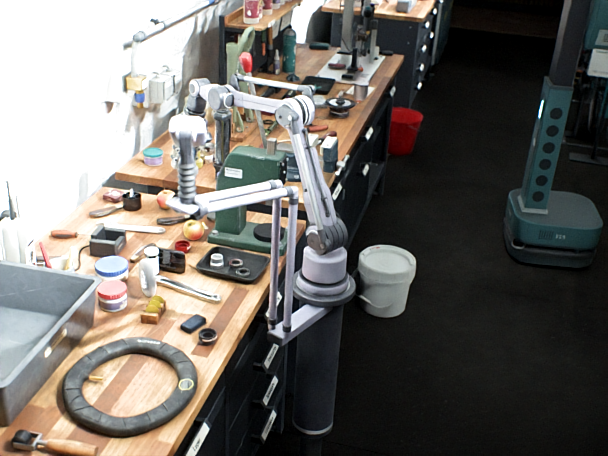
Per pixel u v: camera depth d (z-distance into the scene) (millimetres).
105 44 2376
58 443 1464
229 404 2001
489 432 2813
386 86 3713
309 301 1900
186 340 1817
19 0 1807
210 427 1721
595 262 3992
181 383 1639
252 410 2265
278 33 3996
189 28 3081
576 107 6289
